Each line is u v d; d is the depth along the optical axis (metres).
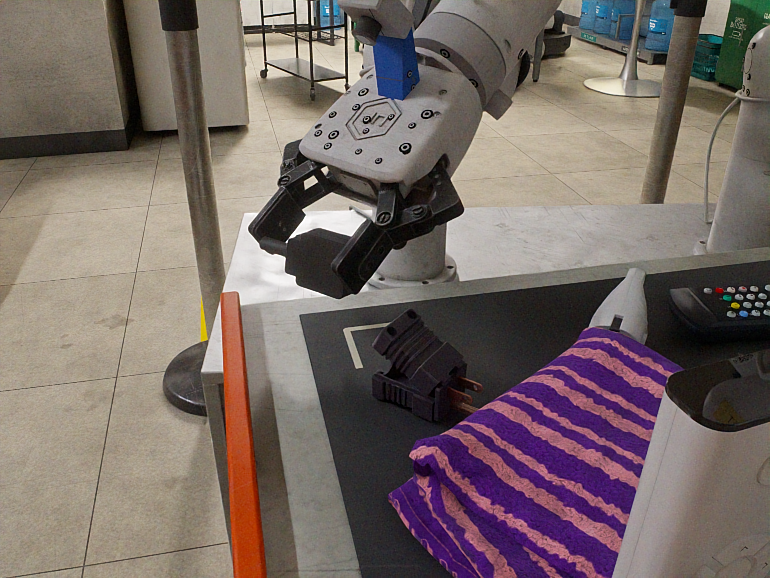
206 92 3.530
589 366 0.366
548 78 4.958
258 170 3.136
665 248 0.950
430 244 0.823
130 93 3.688
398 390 0.389
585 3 6.434
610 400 0.351
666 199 2.854
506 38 0.477
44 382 1.714
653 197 1.786
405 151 0.428
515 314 0.489
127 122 3.469
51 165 3.200
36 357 1.810
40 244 2.432
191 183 1.452
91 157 3.304
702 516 0.129
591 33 6.291
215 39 3.415
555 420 0.337
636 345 0.379
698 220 1.040
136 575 1.212
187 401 1.609
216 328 0.761
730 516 0.132
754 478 0.128
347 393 0.408
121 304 2.061
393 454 0.362
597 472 0.308
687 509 0.129
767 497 0.134
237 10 3.377
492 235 0.984
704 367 0.132
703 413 0.120
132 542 1.277
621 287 0.431
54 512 1.338
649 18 5.501
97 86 3.225
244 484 0.326
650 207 1.084
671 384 0.128
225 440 0.735
